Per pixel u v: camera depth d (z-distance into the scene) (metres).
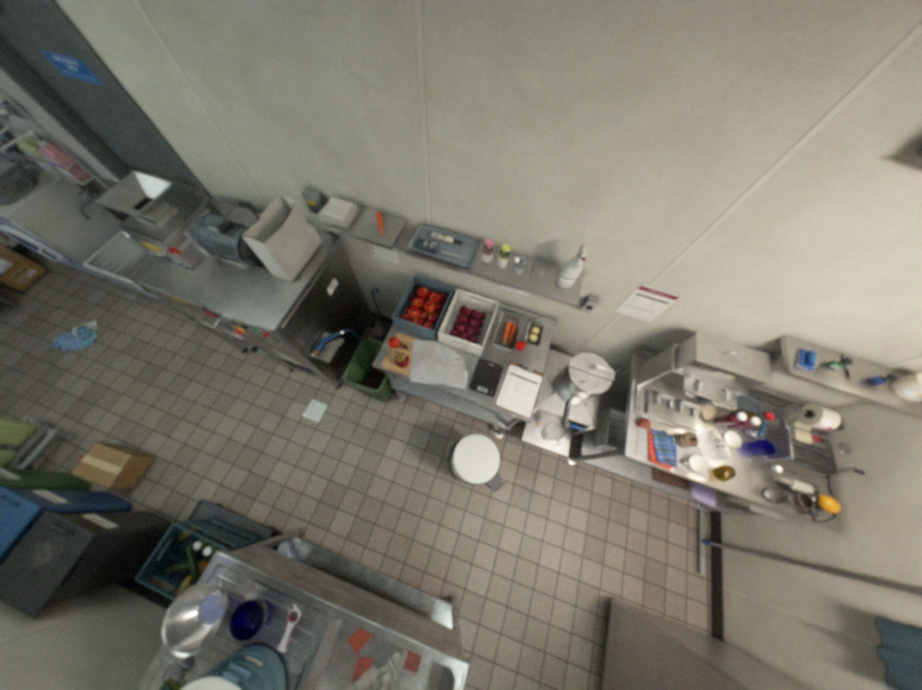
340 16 0.962
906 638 1.202
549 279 1.535
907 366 1.375
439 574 2.132
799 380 1.710
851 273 1.110
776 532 1.888
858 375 1.388
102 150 2.158
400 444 2.498
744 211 1.057
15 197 2.308
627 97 0.899
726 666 1.362
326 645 1.375
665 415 1.747
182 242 1.664
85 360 2.662
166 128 1.674
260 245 1.511
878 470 1.523
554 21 0.812
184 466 2.341
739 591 1.982
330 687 1.417
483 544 2.224
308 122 1.342
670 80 0.835
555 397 2.098
